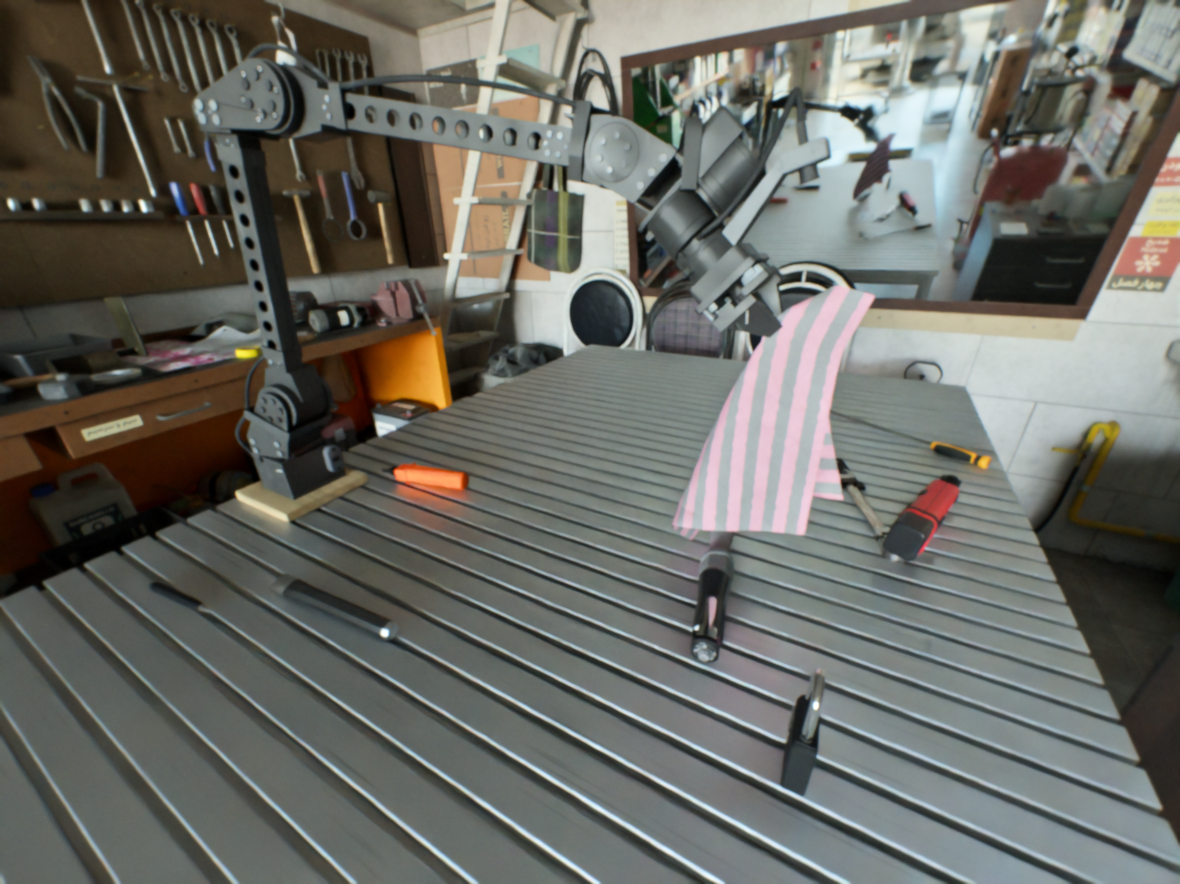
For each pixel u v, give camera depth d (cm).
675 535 68.5
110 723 43.2
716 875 32.3
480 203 209.5
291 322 68.1
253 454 76.2
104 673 48.2
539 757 39.7
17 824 35.8
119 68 141.1
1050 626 51.1
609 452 92.5
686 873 33.4
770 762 38.9
